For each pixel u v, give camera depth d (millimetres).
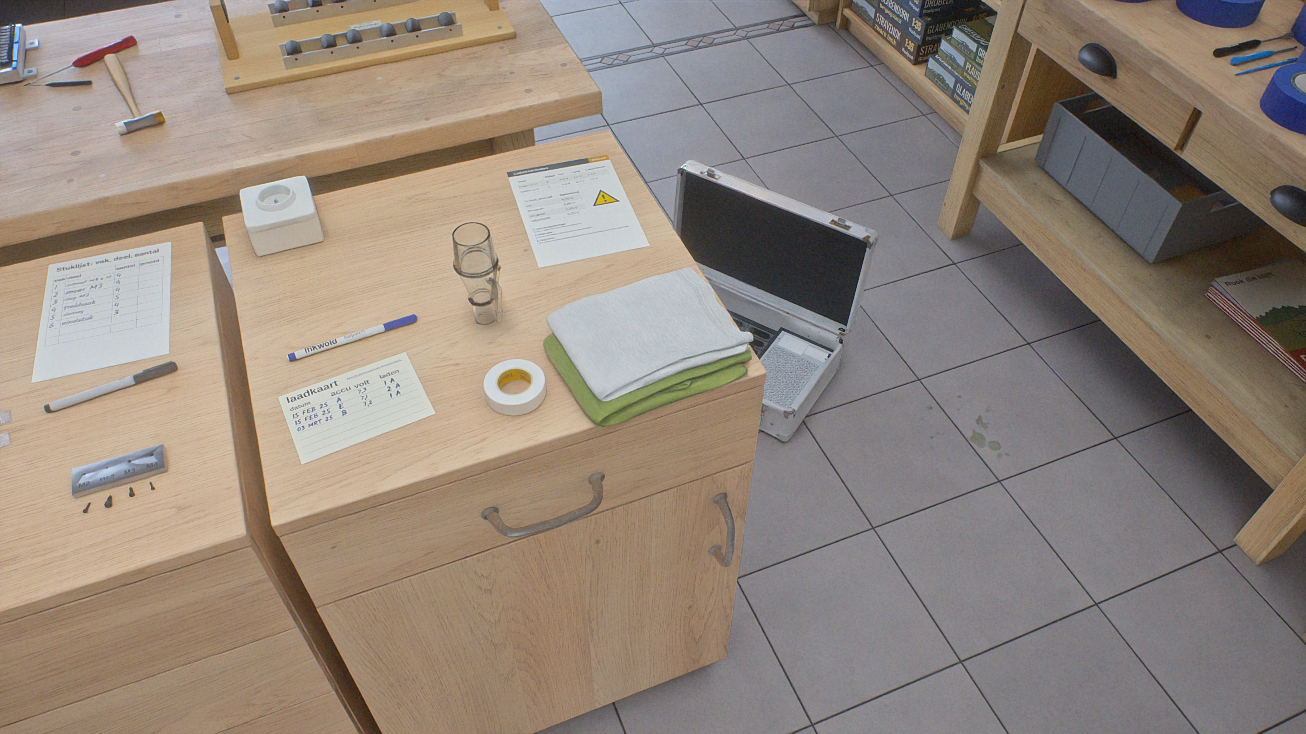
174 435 1031
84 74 1429
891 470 1987
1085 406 2106
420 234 1260
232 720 1177
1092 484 1965
